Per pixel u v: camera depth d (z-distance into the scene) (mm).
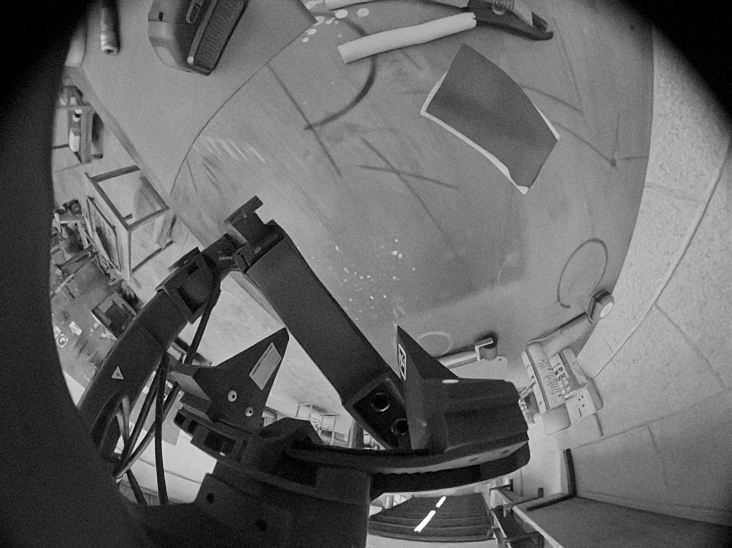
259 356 100
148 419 1555
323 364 120
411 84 50
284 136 104
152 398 92
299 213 187
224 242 197
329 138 111
